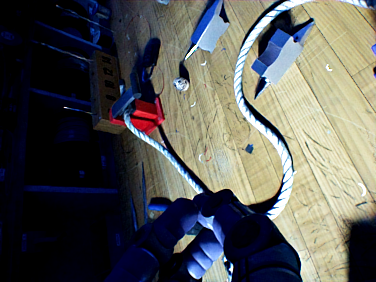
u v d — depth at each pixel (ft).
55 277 6.608
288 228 1.080
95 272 6.567
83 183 6.458
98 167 8.535
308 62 1.131
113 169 7.756
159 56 2.017
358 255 0.885
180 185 1.609
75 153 6.707
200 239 0.286
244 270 0.167
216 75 1.532
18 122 5.777
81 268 7.121
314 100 1.086
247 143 1.299
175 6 1.967
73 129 7.117
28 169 7.498
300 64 1.157
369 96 0.939
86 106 7.263
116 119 1.777
